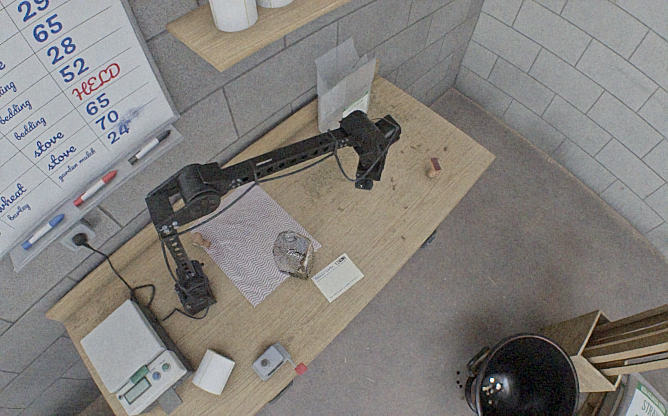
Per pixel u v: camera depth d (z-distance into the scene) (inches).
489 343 69.66
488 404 60.34
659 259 77.76
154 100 30.13
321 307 40.49
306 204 47.19
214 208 24.98
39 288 34.21
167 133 32.27
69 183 28.13
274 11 27.82
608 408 53.00
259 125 48.20
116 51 24.01
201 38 26.06
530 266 78.16
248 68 39.14
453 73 99.50
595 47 64.49
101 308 39.66
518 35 78.53
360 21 48.65
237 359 37.41
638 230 82.14
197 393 35.36
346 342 70.51
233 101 41.06
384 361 68.51
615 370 44.91
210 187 23.78
